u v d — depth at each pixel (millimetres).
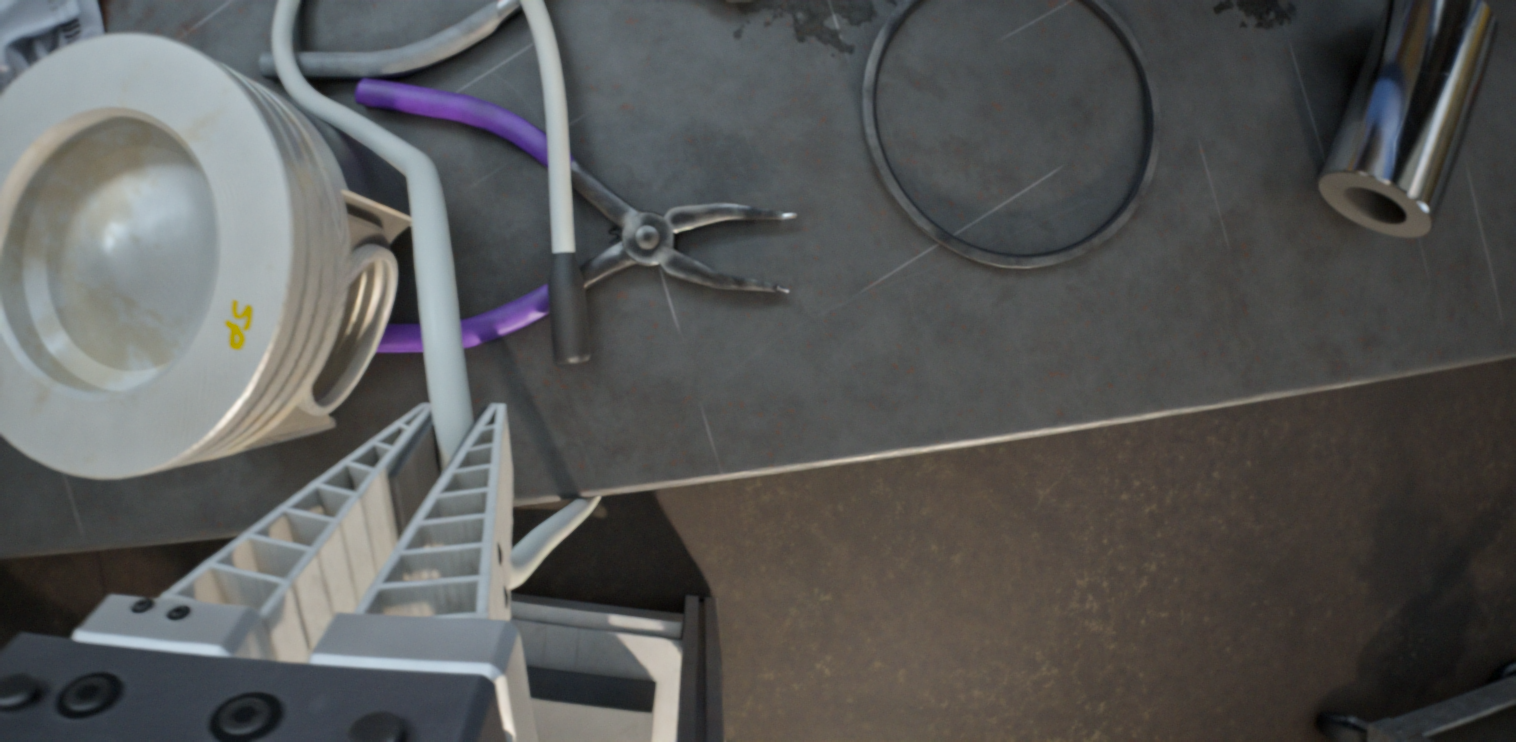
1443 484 1325
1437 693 1338
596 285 366
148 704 89
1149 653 1289
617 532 1225
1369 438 1310
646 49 365
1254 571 1300
